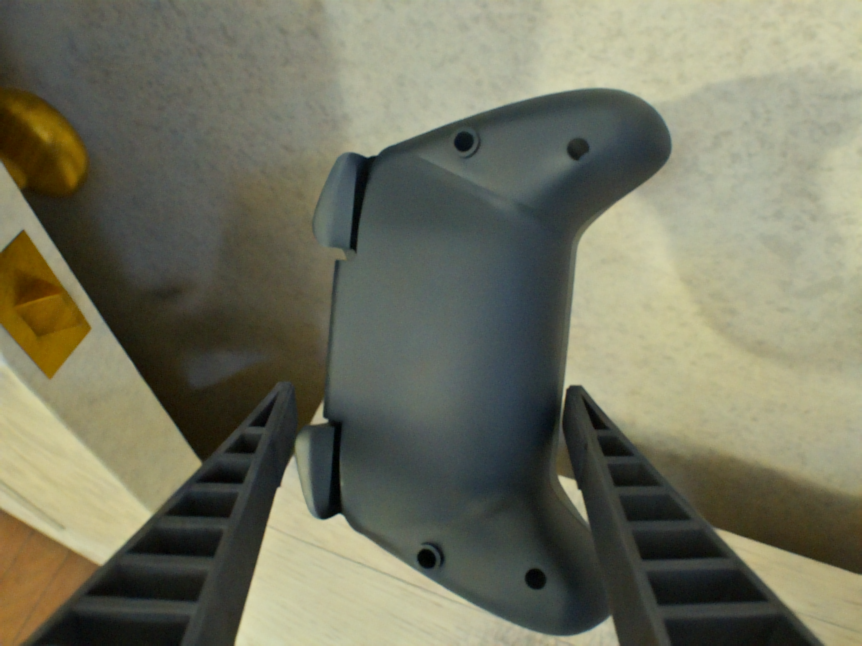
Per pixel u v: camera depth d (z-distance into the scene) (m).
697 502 0.553
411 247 0.191
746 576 0.135
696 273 0.354
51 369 0.239
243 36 0.342
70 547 1.096
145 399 0.302
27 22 0.392
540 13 0.273
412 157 0.195
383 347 0.194
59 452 0.312
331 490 0.212
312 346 0.588
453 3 0.285
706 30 0.252
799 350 0.369
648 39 0.264
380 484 0.197
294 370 0.642
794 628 0.122
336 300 0.200
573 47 0.280
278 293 0.538
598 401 0.488
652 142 0.174
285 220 0.456
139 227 0.539
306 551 0.393
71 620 0.126
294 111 0.372
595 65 0.283
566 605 0.173
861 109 0.251
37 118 0.252
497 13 0.281
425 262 0.189
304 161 0.402
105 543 0.728
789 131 0.271
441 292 0.187
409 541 0.195
